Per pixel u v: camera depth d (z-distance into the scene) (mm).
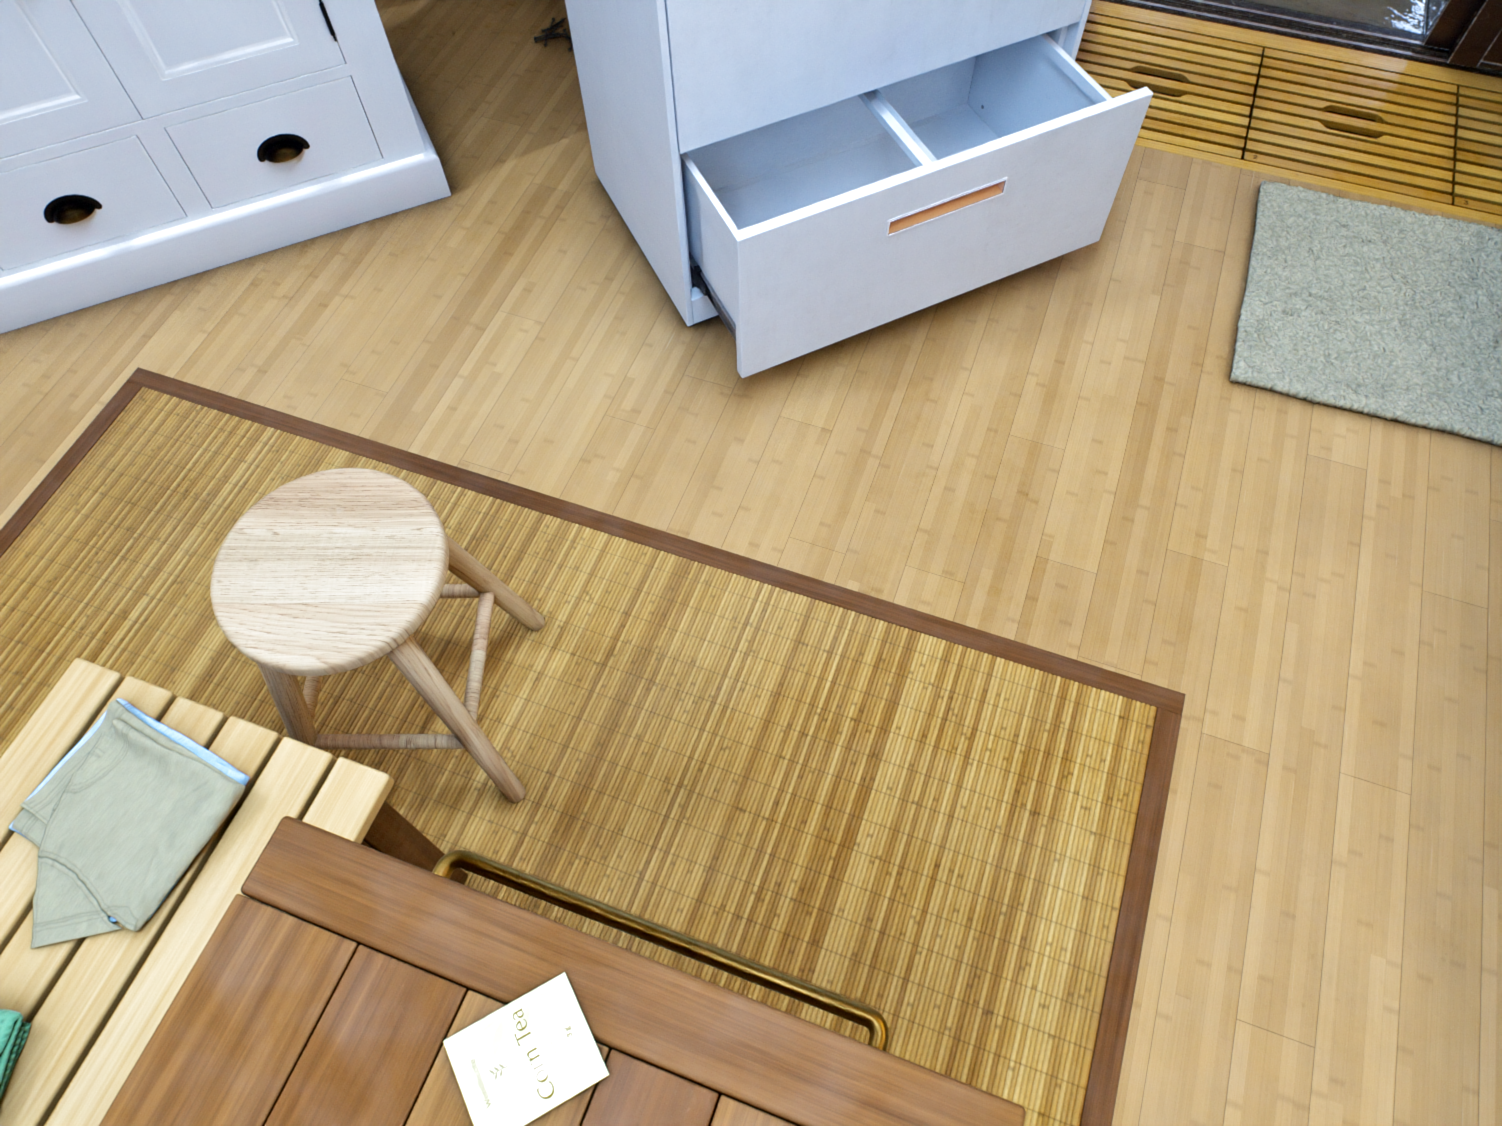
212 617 1585
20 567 1634
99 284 1882
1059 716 1485
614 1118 599
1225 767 1445
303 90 1773
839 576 1604
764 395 1783
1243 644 1537
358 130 1872
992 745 1467
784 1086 606
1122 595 1581
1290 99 2150
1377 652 1528
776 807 1427
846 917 1353
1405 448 1708
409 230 1996
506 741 1479
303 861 675
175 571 1627
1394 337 1815
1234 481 1681
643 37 1427
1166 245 1946
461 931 651
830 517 1658
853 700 1503
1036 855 1388
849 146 1963
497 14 2335
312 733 1301
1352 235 1939
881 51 1546
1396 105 2135
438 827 1419
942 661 1531
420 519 1160
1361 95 2156
